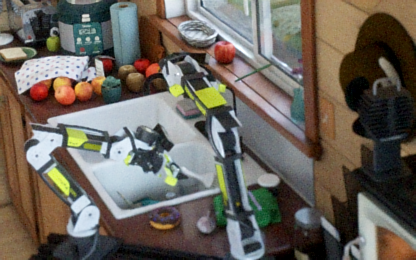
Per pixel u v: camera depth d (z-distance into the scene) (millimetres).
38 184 4854
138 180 4065
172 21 4627
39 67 4708
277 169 3851
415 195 2355
